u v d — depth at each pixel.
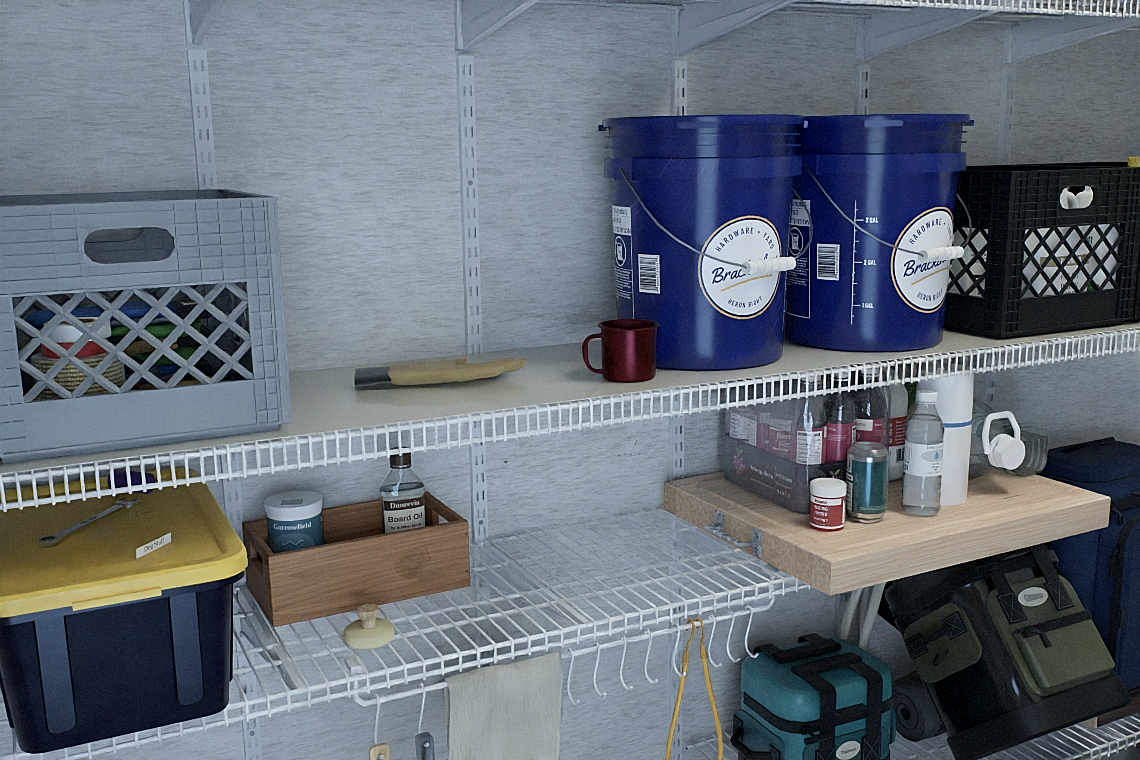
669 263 1.647
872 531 1.760
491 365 1.618
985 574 2.034
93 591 1.210
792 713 1.945
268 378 1.336
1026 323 1.911
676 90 1.936
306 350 1.738
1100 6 2.014
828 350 1.824
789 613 2.289
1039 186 1.861
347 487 1.809
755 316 1.672
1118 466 2.249
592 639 2.080
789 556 1.726
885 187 1.734
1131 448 2.353
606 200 1.927
